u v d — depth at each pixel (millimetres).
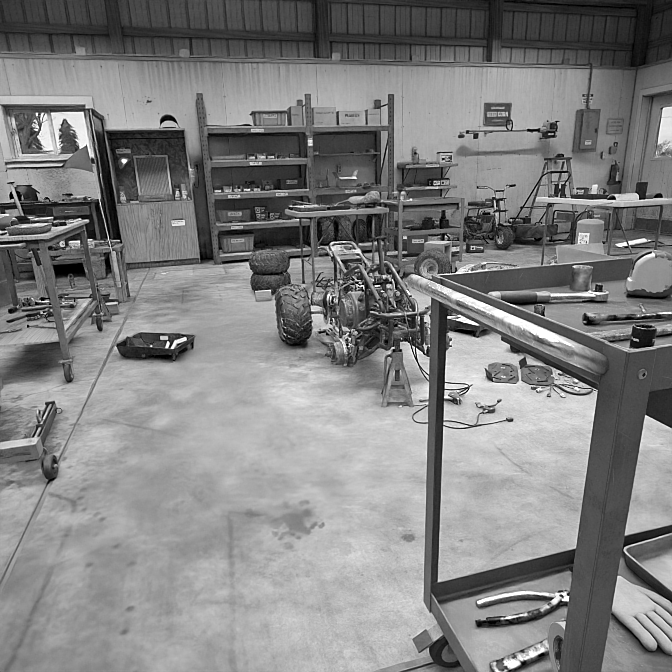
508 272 921
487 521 1558
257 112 6140
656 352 500
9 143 5968
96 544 1519
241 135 6534
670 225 7732
